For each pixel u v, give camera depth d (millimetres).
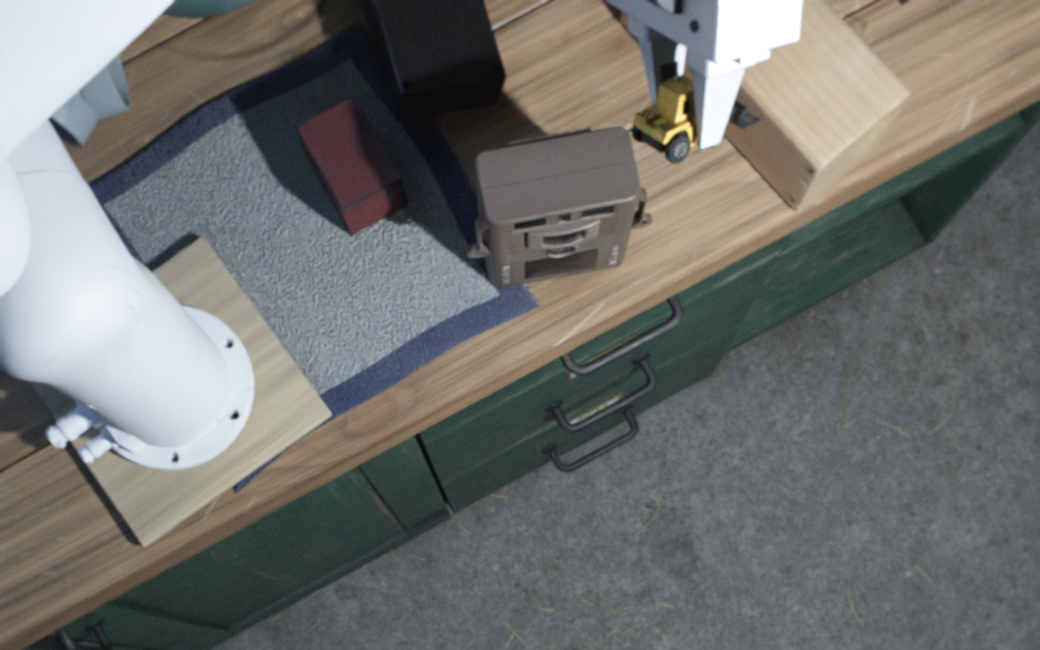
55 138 702
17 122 402
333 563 1677
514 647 1852
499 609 1857
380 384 972
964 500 1841
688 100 695
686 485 1860
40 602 971
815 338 1870
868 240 1768
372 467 1247
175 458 965
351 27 998
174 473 964
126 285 688
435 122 989
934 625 1827
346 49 996
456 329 973
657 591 1849
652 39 686
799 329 1872
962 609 1827
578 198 840
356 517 1472
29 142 678
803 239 1388
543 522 1865
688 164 978
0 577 974
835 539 1844
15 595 972
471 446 1391
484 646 1854
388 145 988
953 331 1862
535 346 971
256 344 970
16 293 656
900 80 886
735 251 978
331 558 1636
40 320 660
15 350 672
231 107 996
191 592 1396
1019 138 1433
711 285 1252
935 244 1874
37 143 682
